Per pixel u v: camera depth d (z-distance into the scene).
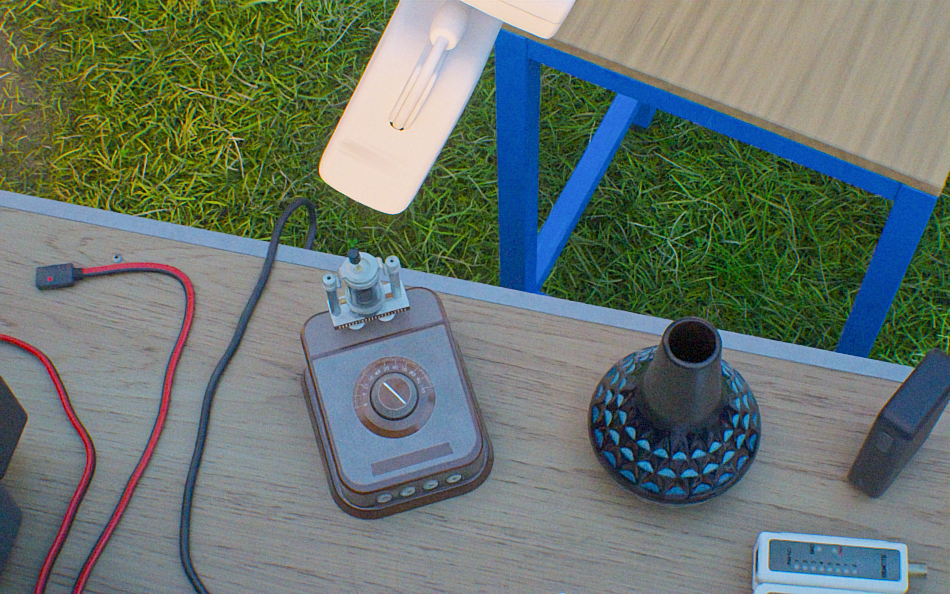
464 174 1.988
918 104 1.243
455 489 0.981
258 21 2.106
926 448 0.993
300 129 2.018
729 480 0.941
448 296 1.057
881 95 1.248
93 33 2.118
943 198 1.931
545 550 0.967
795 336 1.862
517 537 0.971
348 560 0.967
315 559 0.968
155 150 2.012
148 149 2.010
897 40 1.275
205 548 0.973
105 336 1.049
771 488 0.983
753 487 0.984
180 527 0.976
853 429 1.001
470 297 1.056
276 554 0.970
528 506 0.981
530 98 1.395
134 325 1.053
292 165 1.995
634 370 0.947
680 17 1.292
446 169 1.979
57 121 2.046
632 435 0.930
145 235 1.088
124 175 1.998
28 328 1.053
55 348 1.045
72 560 0.971
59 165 2.011
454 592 0.955
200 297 1.062
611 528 0.973
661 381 0.888
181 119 2.042
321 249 1.938
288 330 1.048
